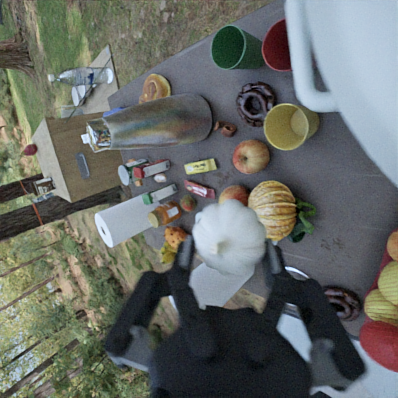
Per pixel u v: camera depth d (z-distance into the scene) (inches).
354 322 17.17
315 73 13.29
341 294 16.49
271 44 11.98
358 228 14.72
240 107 17.23
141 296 5.07
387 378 16.62
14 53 189.90
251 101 17.25
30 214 98.34
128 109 16.06
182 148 25.85
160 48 66.30
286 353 3.76
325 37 3.07
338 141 13.86
